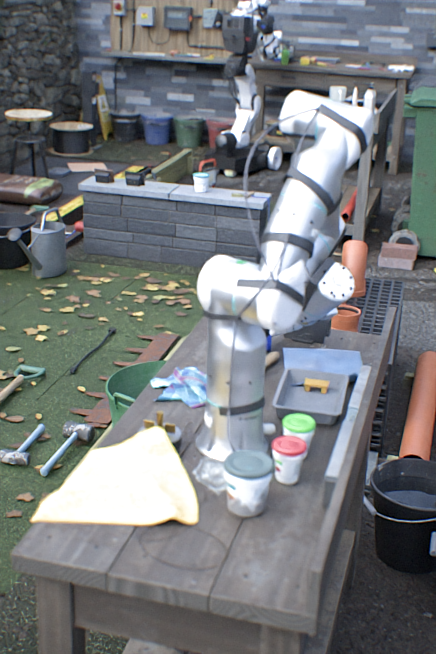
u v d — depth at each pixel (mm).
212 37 9117
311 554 1738
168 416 2225
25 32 8436
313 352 2608
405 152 9041
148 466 2002
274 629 1658
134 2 9197
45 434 3762
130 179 5775
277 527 1815
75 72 9441
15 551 1711
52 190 7122
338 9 8745
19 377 4152
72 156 8656
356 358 2583
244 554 1730
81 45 9509
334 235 2284
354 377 2415
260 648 1682
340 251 6242
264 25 7778
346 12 8736
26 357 4473
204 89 9341
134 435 2132
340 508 1737
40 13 8655
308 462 2051
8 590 2869
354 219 6156
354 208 6373
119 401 3591
